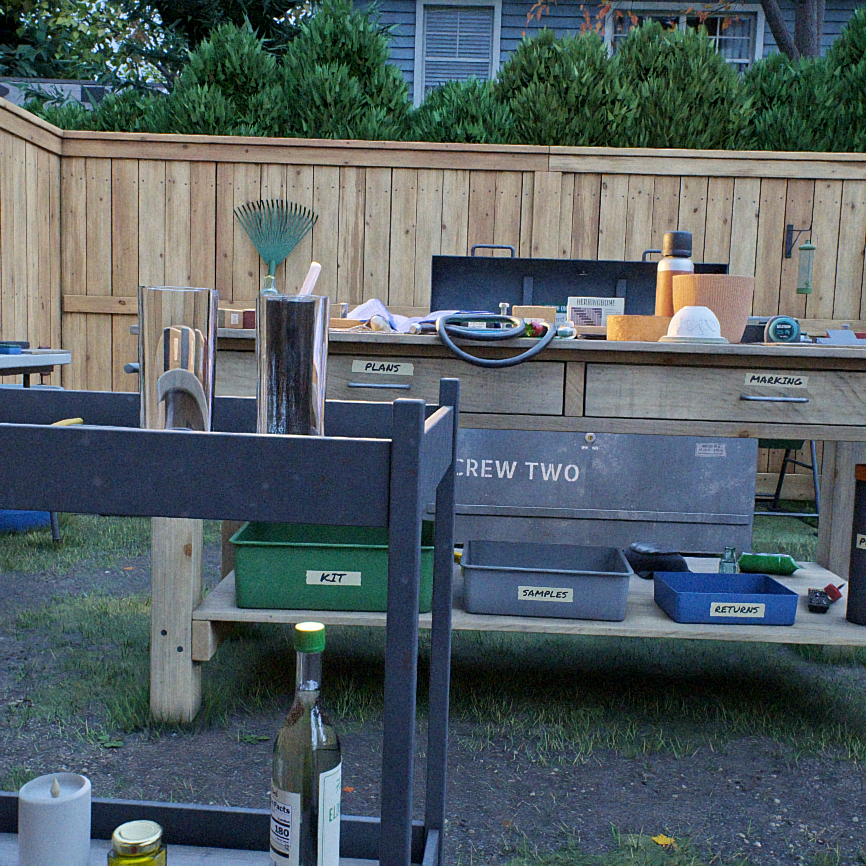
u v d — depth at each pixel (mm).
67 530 4072
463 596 2291
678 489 3620
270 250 5228
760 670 2594
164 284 5322
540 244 5240
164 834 1178
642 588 2424
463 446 3623
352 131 6133
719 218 5225
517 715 2226
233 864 1128
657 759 2019
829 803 1859
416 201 5250
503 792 1849
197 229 5288
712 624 2132
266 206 5269
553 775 1928
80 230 5304
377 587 2125
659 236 5241
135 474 724
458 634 2790
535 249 5243
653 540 3640
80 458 727
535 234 5236
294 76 6282
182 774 1881
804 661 2687
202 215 5281
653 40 6264
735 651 2749
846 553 2703
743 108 5974
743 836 1715
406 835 726
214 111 6060
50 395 1142
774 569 2610
